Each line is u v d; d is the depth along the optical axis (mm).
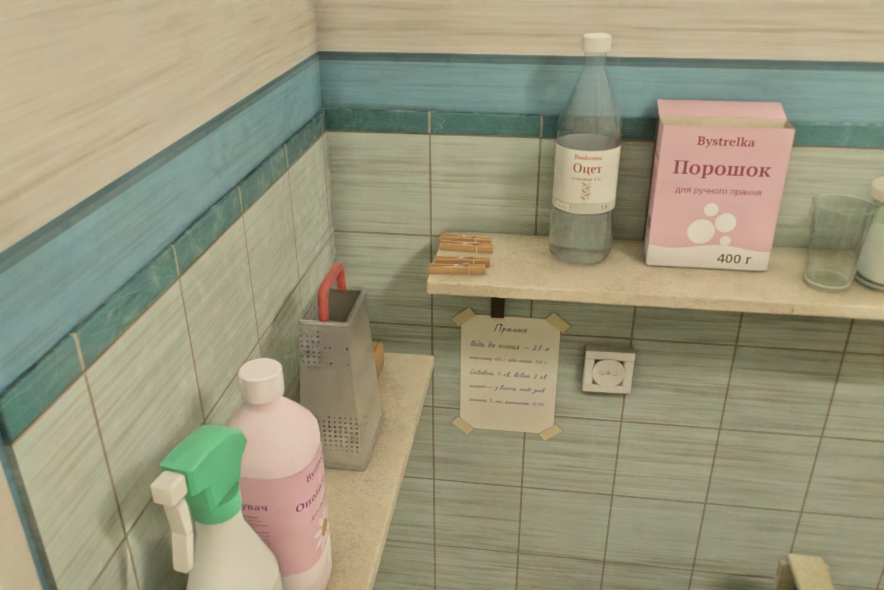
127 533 608
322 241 1096
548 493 1321
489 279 984
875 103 977
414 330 1213
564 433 1261
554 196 1003
